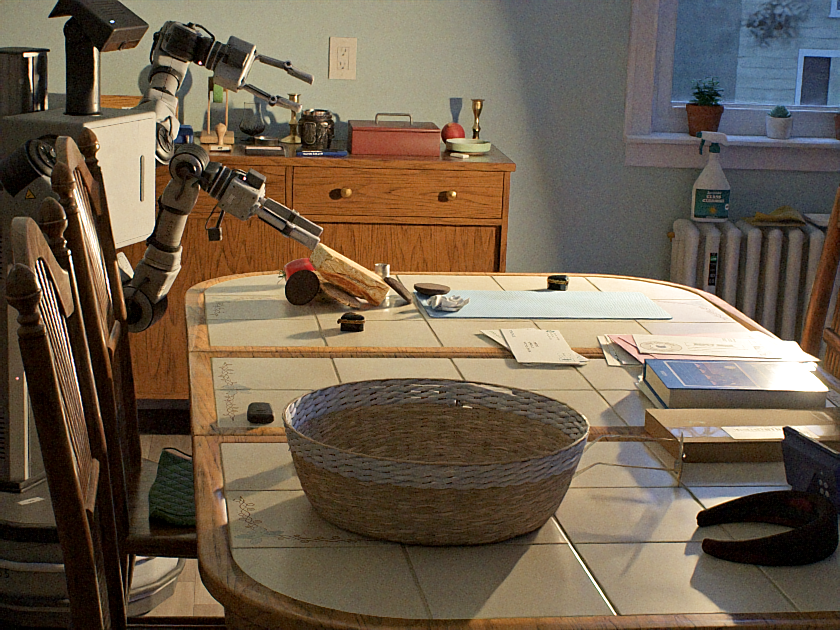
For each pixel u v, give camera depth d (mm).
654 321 3199
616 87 5173
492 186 4750
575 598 1839
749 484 2252
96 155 3384
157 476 3116
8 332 3563
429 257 4798
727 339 3010
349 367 2773
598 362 2872
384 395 2256
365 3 5040
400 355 2864
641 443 2417
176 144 4700
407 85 5106
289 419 2101
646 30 5130
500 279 3532
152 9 4979
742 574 1928
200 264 4719
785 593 1877
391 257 4787
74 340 2340
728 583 1899
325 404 2202
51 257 2235
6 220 3434
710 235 5068
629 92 5158
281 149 4713
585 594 1851
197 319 3064
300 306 3204
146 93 3762
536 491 1974
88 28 3351
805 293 5156
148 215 3610
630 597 1848
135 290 3257
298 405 2151
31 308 1876
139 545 2841
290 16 5025
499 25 5095
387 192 4723
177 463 3182
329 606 1790
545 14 5102
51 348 1912
